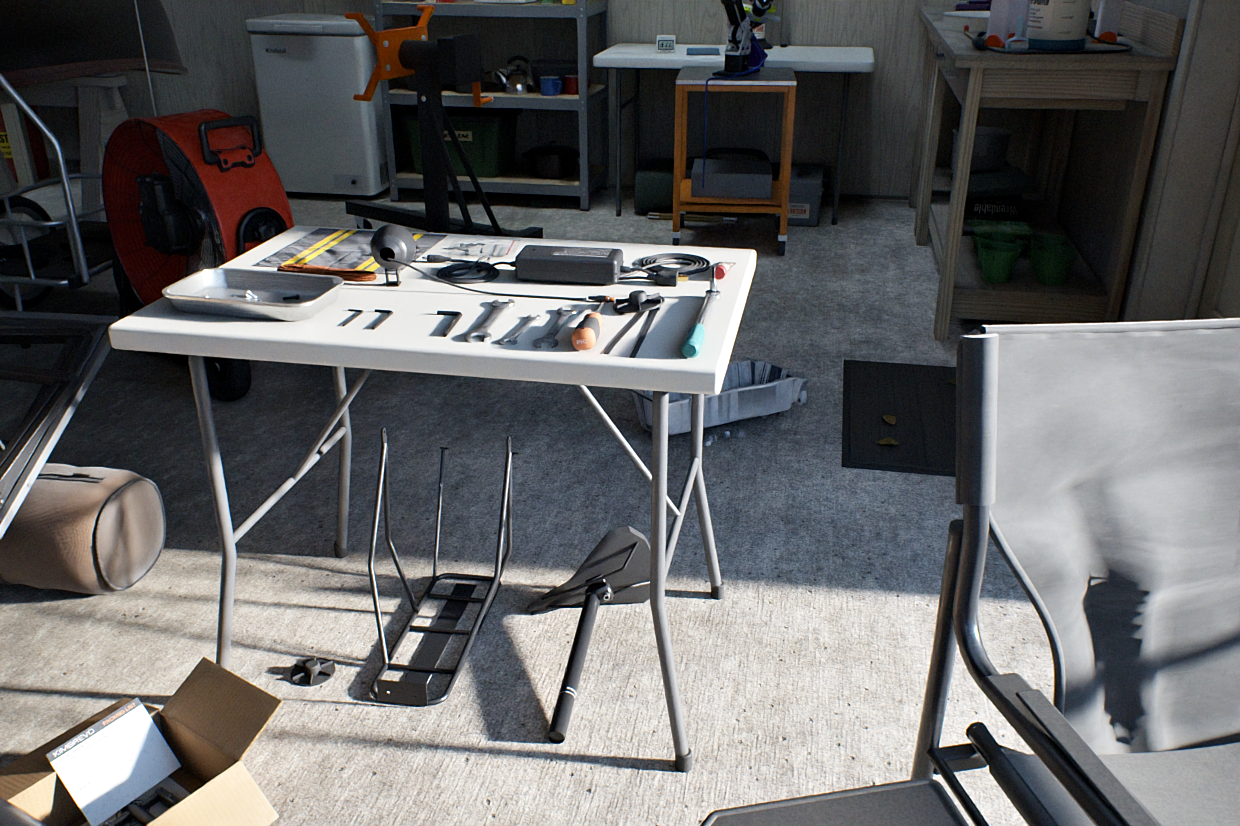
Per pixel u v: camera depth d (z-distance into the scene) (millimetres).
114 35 4721
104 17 4703
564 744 1820
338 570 2310
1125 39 3540
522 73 5117
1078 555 1033
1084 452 995
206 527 2476
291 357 1547
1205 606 1120
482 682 1968
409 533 2449
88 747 1661
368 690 1949
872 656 2037
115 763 1675
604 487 2647
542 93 5077
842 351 3487
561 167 5278
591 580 2116
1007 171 4419
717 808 1689
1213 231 3121
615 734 1842
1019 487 975
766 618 2147
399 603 2197
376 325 1579
